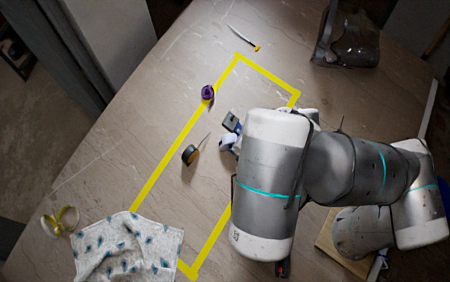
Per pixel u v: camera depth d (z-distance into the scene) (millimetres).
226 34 1165
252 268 882
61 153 1943
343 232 836
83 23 876
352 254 846
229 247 902
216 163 990
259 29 1174
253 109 370
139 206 943
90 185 965
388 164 440
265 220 359
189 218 931
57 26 863
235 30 1156
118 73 1171
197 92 1078
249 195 365
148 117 1046
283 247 373
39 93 2109
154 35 1263
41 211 934
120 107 1061
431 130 1993
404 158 468
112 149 1008
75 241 900
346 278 867
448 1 1592
